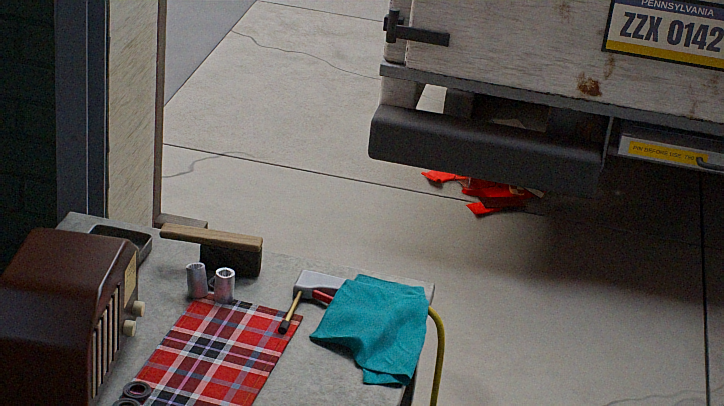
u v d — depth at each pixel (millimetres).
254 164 4107
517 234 3880
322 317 1951
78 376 1657
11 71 2262
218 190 3937
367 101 4609
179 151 4134
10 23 2219
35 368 1658
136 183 2496
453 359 3289
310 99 4577
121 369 1807
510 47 3317
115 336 1776
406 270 3640
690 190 4246
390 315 1942
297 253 3663
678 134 3425
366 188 4040
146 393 1748
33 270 1693
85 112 2164
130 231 2088
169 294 1981
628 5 3198
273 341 1893
